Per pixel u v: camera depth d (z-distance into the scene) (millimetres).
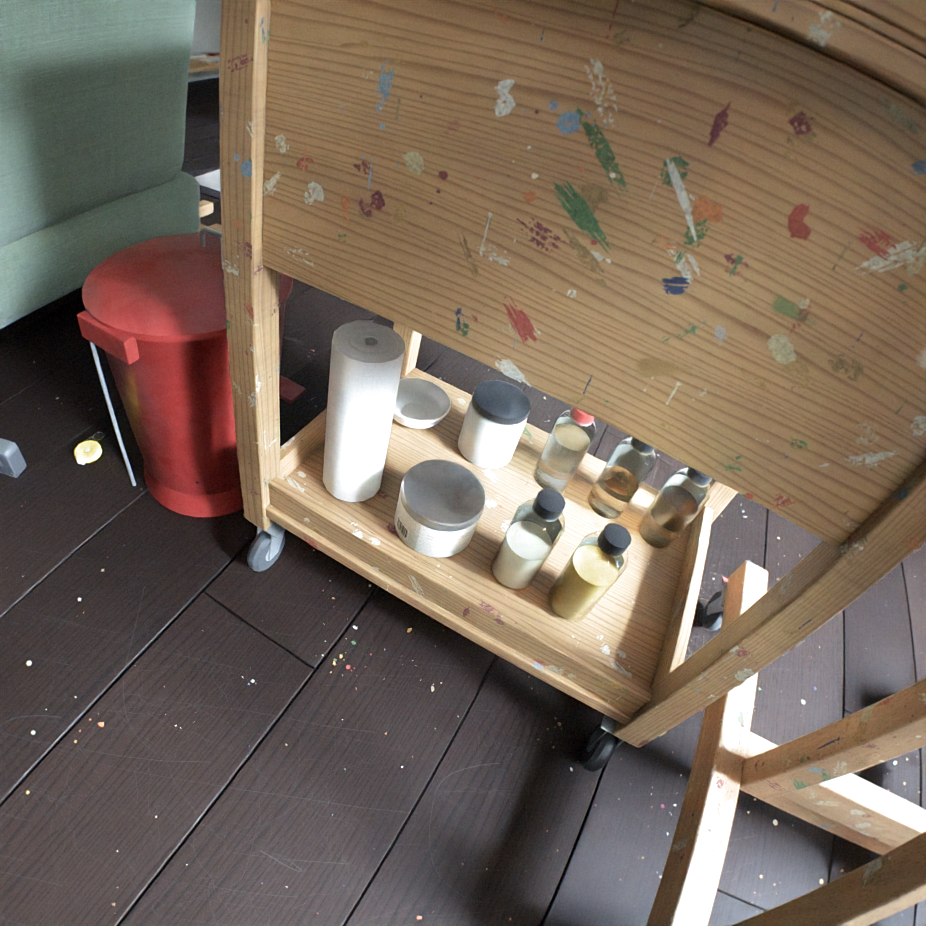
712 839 503
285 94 361
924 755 748
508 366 415
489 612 622
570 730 731
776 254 273
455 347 430
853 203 234
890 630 944
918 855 246
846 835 542
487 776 670
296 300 1363
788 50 208
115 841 530
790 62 211
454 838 609
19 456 838
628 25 239
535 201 329
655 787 684
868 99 200
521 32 267
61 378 1032
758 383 323
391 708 716
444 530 672
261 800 603
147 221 1009
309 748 659
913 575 1073
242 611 774
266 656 735
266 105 374
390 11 291
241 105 369
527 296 373
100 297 613
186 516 867
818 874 601
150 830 549
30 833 507
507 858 599
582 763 676
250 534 867
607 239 321
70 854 505
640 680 638
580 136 290
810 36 183
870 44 171
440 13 279
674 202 287
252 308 499
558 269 349
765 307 294
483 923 542
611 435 1205
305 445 772
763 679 829
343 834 593
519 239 350
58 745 588
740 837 640
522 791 662
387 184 371
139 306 608
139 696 658
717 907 570
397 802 631
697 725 758
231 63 349
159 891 504
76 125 735
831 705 807
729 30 216
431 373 1242
